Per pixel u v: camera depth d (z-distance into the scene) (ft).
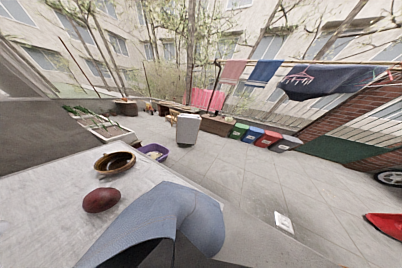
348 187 4.146
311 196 3.494
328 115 4.655
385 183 4.493
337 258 2.130
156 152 4.586
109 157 1.155
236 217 0.840
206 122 6.908
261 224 0.817
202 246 0.555
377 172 4.913
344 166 5.600
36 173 0.957
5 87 1.153
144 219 0.301
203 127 7.401
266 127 6.415
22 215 0.679
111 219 0.721
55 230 0.636
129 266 0.311
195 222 0.555
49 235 0.614
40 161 1.743
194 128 4.246
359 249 2.318
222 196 3.064
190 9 7.149
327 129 4.839
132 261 0.324
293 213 2.875
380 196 3.920
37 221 0.663
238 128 6.262
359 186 4.290
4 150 1.386
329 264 0.659
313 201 3.322
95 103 6.974
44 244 0.580
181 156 4.567
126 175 1.066
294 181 4.054
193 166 4.081
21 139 1.449
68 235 0.624
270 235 0.759
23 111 1.334
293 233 2.425
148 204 0.428
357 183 4.453
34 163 1.697
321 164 5.524
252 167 4.513
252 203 2.986
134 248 0.380
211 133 7.513
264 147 6.298
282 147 5.643
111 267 0.330
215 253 0.622
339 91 3.719
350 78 3.409
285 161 5.325
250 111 21.687
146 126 7.124
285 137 5.430
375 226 2.843
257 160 5.069
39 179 0.910
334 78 3.517
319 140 5.529
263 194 3.316
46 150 1.726
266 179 3.952
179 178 1.119
